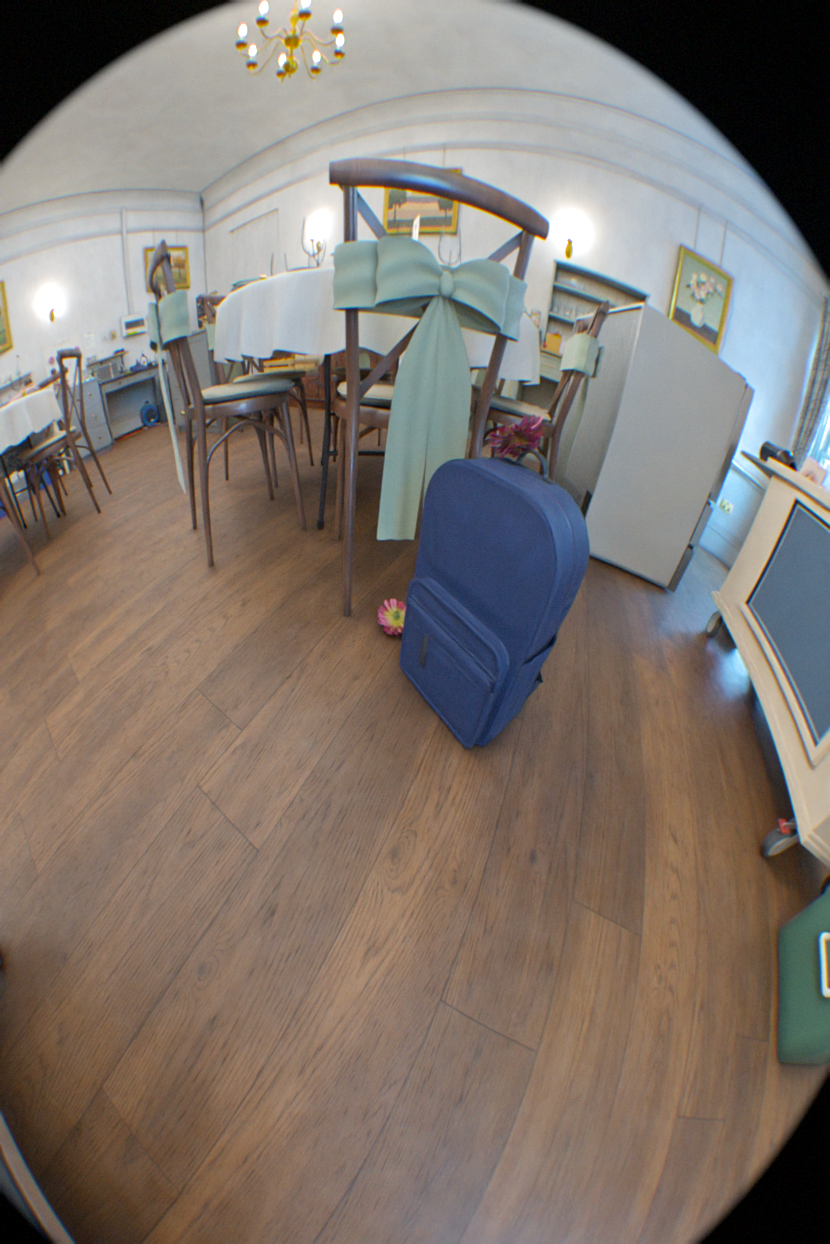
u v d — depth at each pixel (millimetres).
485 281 402
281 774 605
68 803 495
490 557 476
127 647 790
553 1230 133
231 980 381
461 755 655
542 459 445
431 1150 252
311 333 659
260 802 566
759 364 946
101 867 439
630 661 890
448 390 553
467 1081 312
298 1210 185
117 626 844
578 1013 353
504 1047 338
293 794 582
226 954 403
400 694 747
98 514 1476
